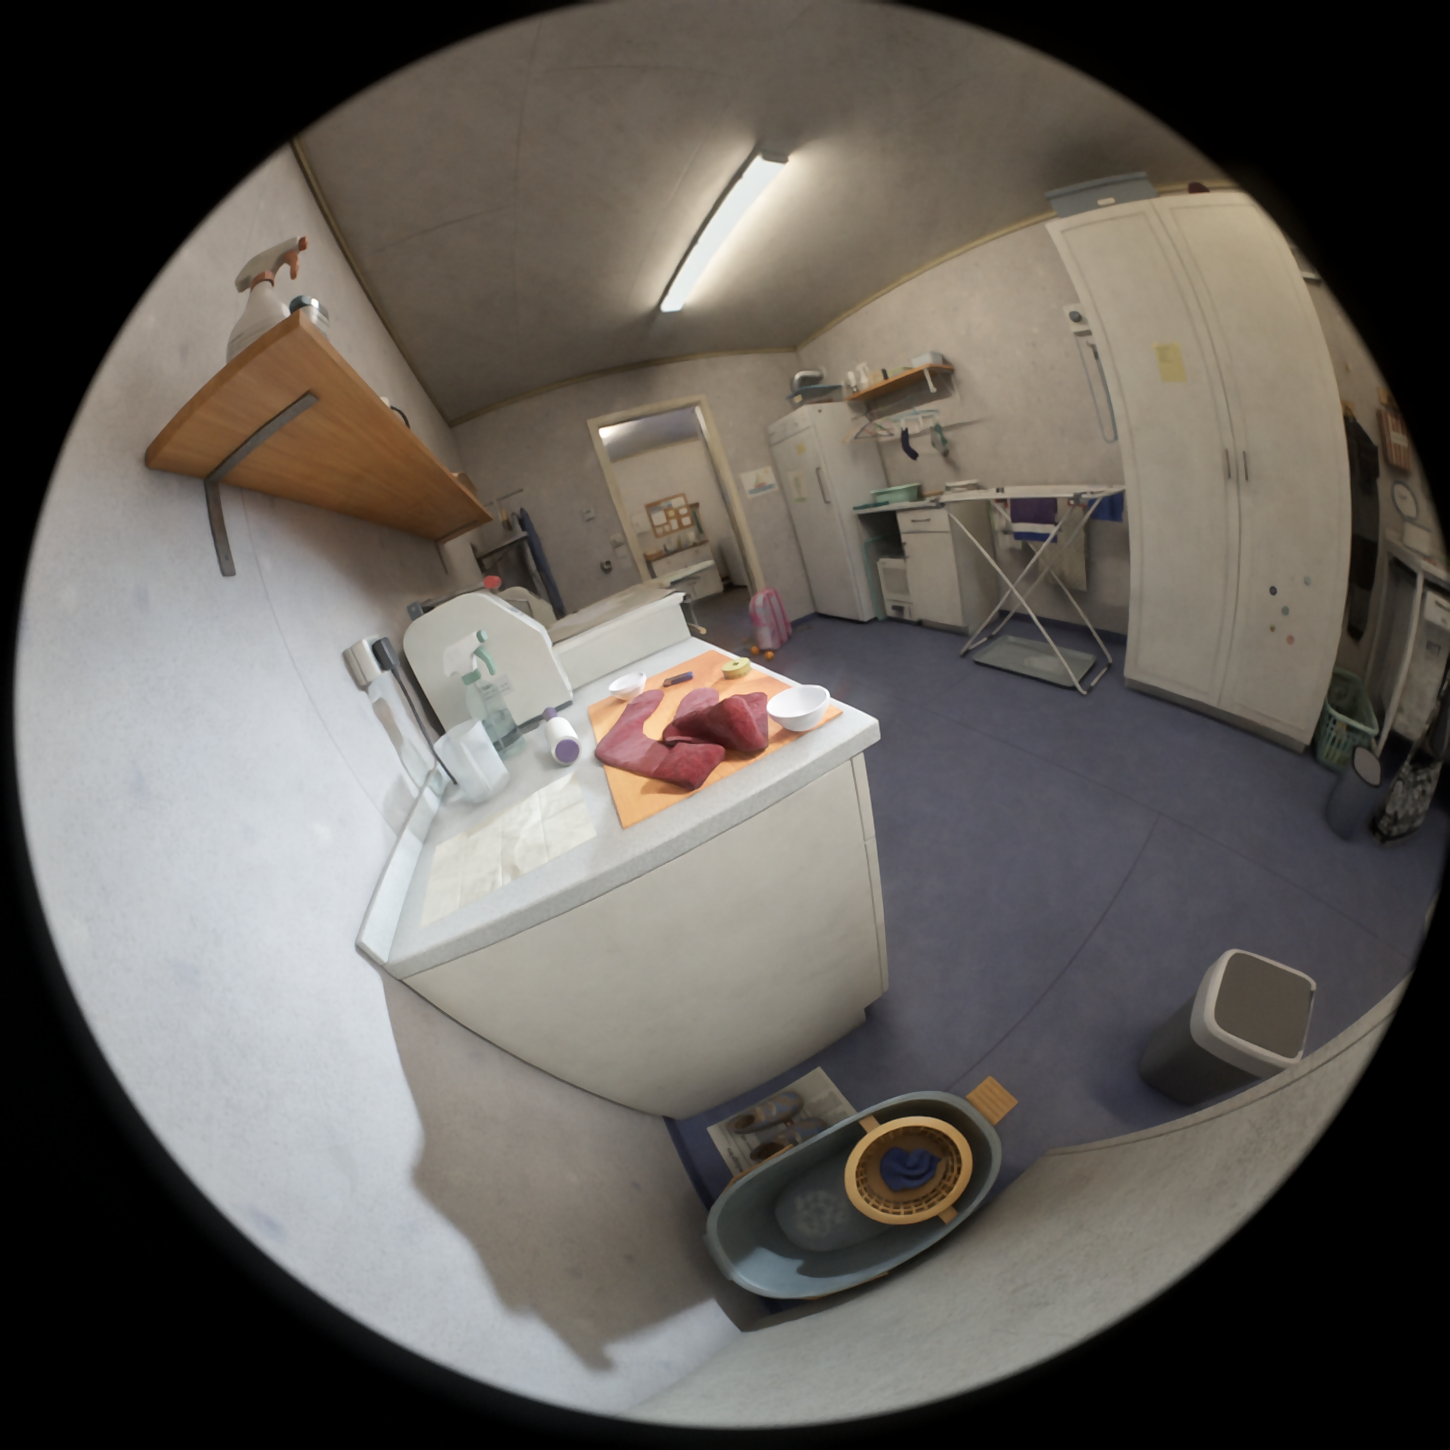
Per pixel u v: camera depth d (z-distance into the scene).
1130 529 1.026
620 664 0.916
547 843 0.395
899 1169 0.321
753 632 3.145
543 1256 0.104
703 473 5.638
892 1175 0.326
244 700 0.205
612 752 0.516
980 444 1.911
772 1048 0.599
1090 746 1.193
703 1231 0.302
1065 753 1.225
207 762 0.139
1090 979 0.574
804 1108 0.586
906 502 2.331
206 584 0.153
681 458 5.426
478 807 0.514
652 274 1.229
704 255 1.109
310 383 0.161
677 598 0.926
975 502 2.054
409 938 0.294
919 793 1.357
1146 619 1.117
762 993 0.508
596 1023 0.397
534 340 1.462
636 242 0.939
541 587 2.134
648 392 2.392
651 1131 0.501
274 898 0.169
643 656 0.934
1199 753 0.876
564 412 2.212
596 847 0.370
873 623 3.022
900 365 2.020
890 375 1.947
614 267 1.081
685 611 1.076
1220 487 0.582
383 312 0.638
